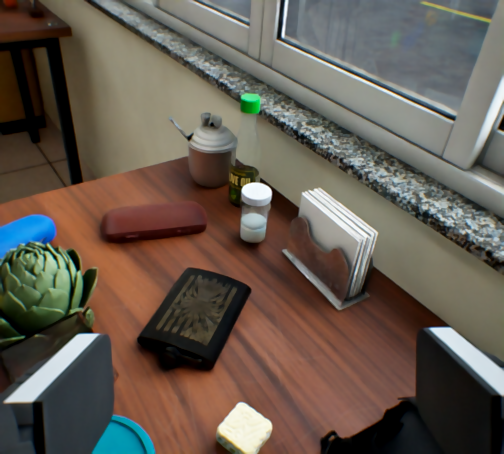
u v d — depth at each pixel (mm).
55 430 85
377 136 742
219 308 586
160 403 503
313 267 658
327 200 634
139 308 606
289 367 550
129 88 1437
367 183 686
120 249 694
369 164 704
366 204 750
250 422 469
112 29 1406
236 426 464
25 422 81
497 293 605
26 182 2147
